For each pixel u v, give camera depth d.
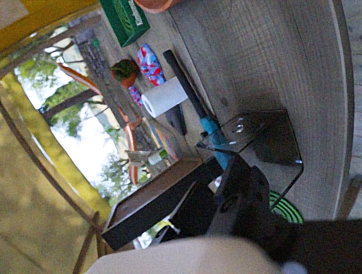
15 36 1.284
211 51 0.192
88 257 2.069
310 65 0.107
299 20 0.093
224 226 0.050
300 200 0.198
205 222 0.097
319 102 0.117
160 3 0.181
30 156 1.836
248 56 0.153
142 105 0.663
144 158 1.302
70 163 2.453
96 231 2.432
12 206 1.373
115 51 0.574
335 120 0.111
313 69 0.107
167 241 0.080
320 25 0.083
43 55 9.318
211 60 0.202
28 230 1.428
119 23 0.353
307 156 0.156
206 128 0.271
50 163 2.275
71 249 1.877
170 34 0.238
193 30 0.193
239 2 0.122
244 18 0.129
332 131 0.118
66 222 2.064
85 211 2.551
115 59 0.647
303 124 0.142
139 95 0.604
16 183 1.561
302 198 0.193
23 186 1.647
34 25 1.359
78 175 2.548
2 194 1.313
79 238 2.129
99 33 4.129
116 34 0.358
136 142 6.613
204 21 0.169
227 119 0.249
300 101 0.132
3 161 1.489
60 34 1.736
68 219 2.128
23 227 1.384
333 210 0.152
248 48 0.147
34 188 1.806
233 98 0.211
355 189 0.688
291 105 0.143
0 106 1.543
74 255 1.863
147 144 6.847
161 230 0.092
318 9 0.078
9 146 1.647
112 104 1.191
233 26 0.144
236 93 0.201
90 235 2.275
